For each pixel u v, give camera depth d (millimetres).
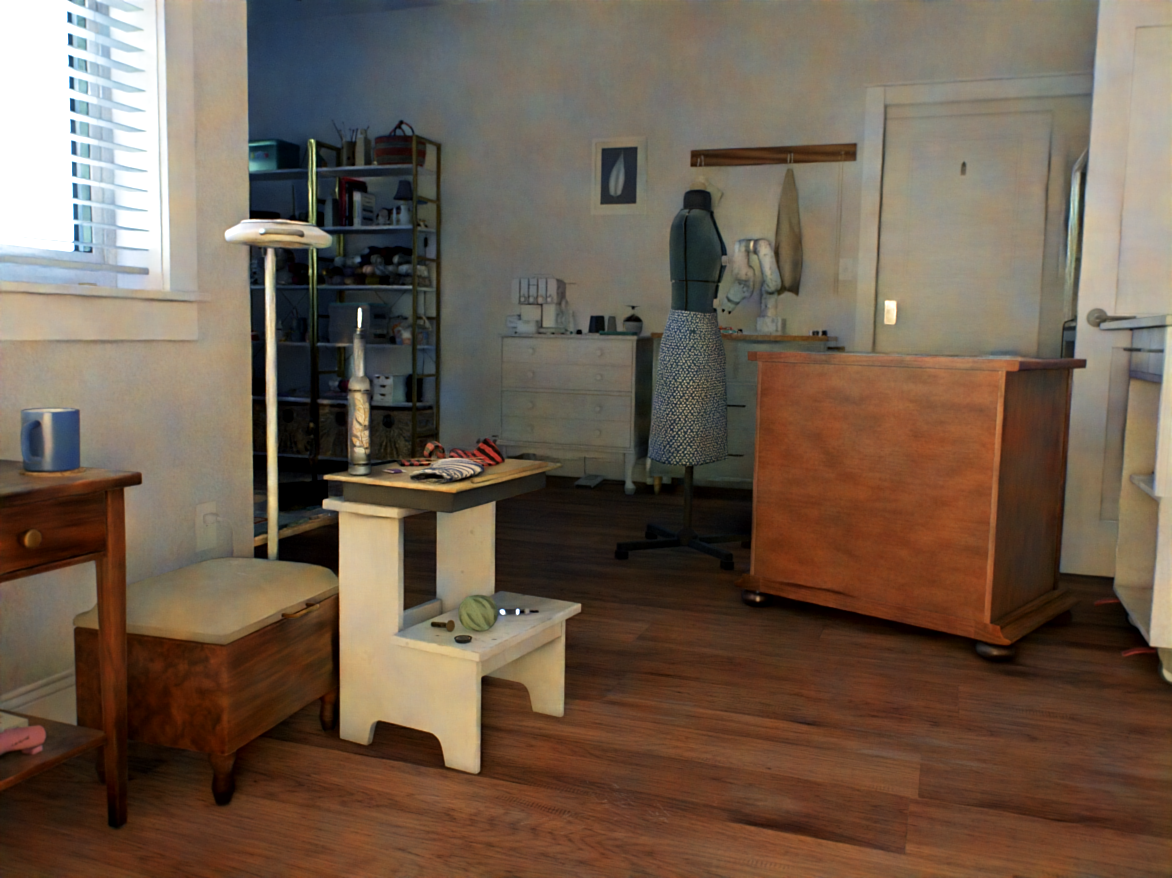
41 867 1560
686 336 3660
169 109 2220
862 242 5232
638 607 3111
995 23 4948
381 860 1601
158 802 1780
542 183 5817
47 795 1797
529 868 1586
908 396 2753
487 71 5870
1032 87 4908
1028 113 4956
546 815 1761
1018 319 5054
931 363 2700
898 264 5223
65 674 2049
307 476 5656
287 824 1710
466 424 6120
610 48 5611
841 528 2914
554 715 2216
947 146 5093
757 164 5384
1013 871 1607
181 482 2344
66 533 1545
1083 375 3565
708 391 3715
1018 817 1789
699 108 5474
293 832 1684
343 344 5958
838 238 5289
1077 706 2341
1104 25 3447
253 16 6209
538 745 2058
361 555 2006
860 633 2885
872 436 2831
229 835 1670
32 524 1489
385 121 6123
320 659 2005
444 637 1945
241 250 2498
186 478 2358
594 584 3384
